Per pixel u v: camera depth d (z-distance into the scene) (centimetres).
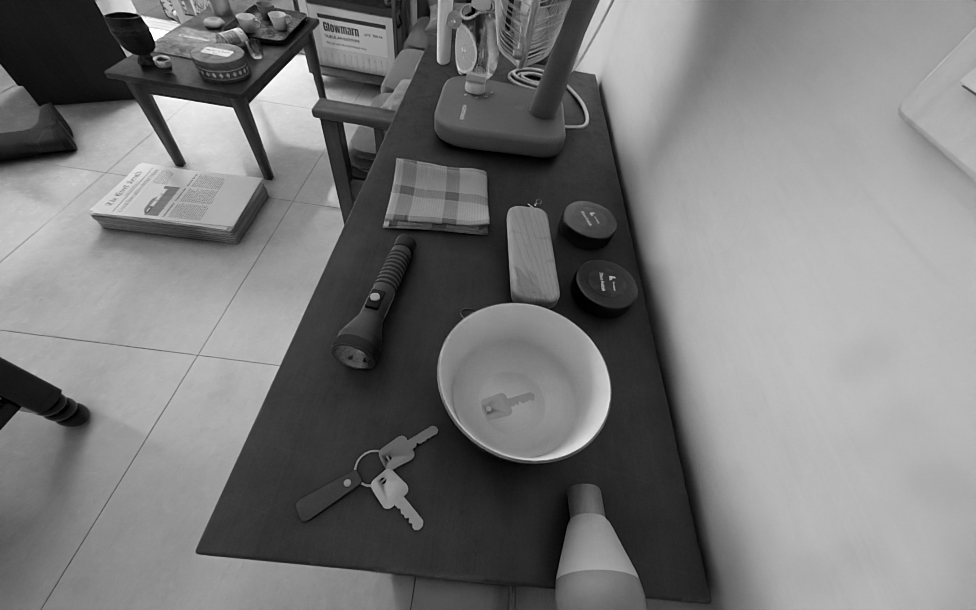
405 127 60.6
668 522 30.8
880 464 19.5
